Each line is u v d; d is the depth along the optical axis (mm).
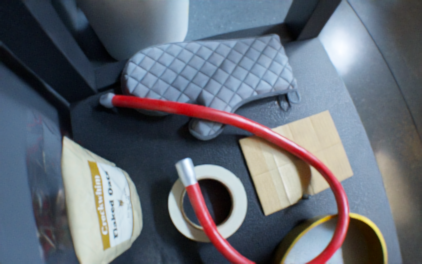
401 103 664
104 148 382
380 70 694
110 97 377
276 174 380
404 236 542
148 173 375
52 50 266
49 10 246
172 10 500
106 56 654
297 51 452
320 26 429
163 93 384
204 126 373
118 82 418
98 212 225
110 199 257
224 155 389
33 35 227
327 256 277
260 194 370
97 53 656
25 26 208
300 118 413
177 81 391
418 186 587
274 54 414
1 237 181
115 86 427
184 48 409
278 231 359
